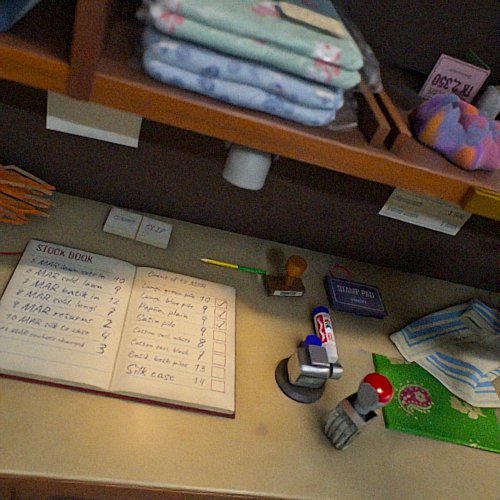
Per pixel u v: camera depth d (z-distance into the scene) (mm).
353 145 468
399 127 479
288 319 784
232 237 886
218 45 412
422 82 701
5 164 780
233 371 662
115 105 422
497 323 947
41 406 556
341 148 462
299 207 869
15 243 712
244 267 829
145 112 427
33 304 633
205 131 442
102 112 732
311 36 424
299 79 450
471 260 978
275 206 864
